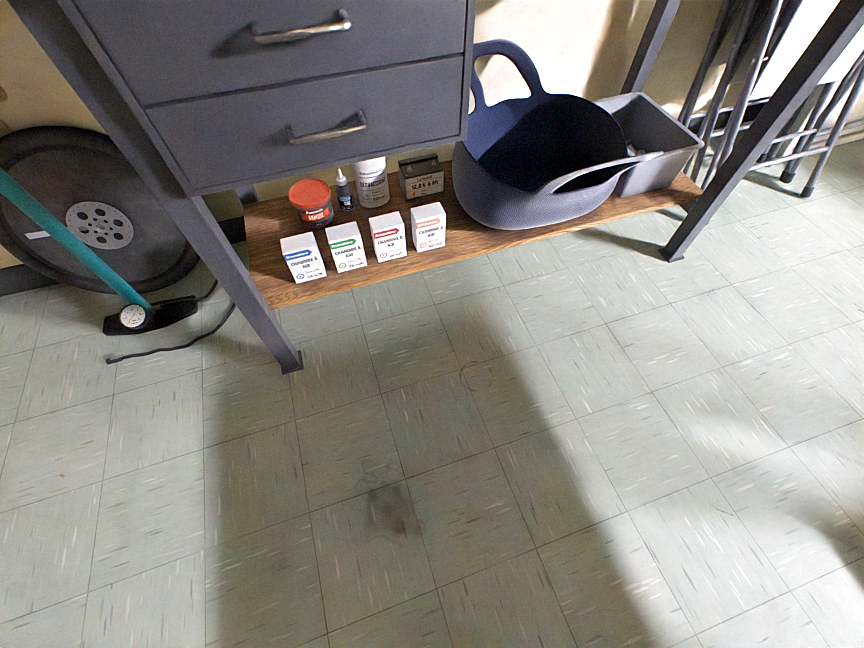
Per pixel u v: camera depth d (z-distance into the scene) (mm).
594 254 1316
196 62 451
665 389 1052
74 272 1125
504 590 813
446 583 819
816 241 1343
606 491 915
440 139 635
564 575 826
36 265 1074
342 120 558
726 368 1085
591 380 1068
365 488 921
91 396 1050
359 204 1131
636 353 1112
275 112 521
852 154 1601
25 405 1037
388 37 493
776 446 970
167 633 779
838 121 1307
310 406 1031
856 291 1227
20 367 1098
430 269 1283
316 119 545
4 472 946
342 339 1141
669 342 1131
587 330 1154
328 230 919
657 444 973
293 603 802
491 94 1223
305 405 1033
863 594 810
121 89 449
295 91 508
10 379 1079
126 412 1025
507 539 863
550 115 1128
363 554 848
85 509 900
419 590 813
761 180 1519
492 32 1077
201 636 775
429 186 1127
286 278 984
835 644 768
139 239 1119
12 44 802
